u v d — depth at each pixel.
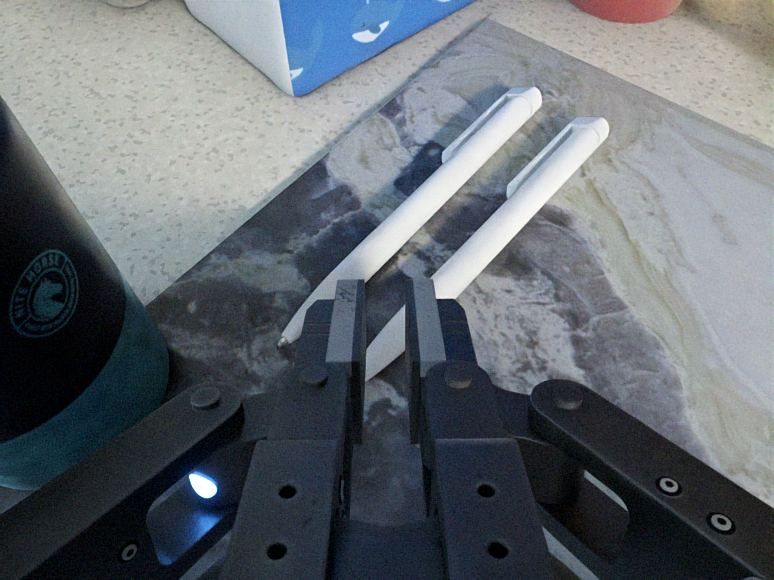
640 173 0.210
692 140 0.219
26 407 0.111
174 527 0.100
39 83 0.239
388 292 0.182
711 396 0.165
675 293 0.183
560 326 0.176
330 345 0.115
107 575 0.082
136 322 0.138
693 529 0.076
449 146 0.206
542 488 0.102
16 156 0.092
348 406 0.105
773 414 0.162
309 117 0.229
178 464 0.089
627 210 0.201
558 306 0.180
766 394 0.165
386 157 0.213
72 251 0.108
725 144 0.218
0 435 0.113
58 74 0.242
